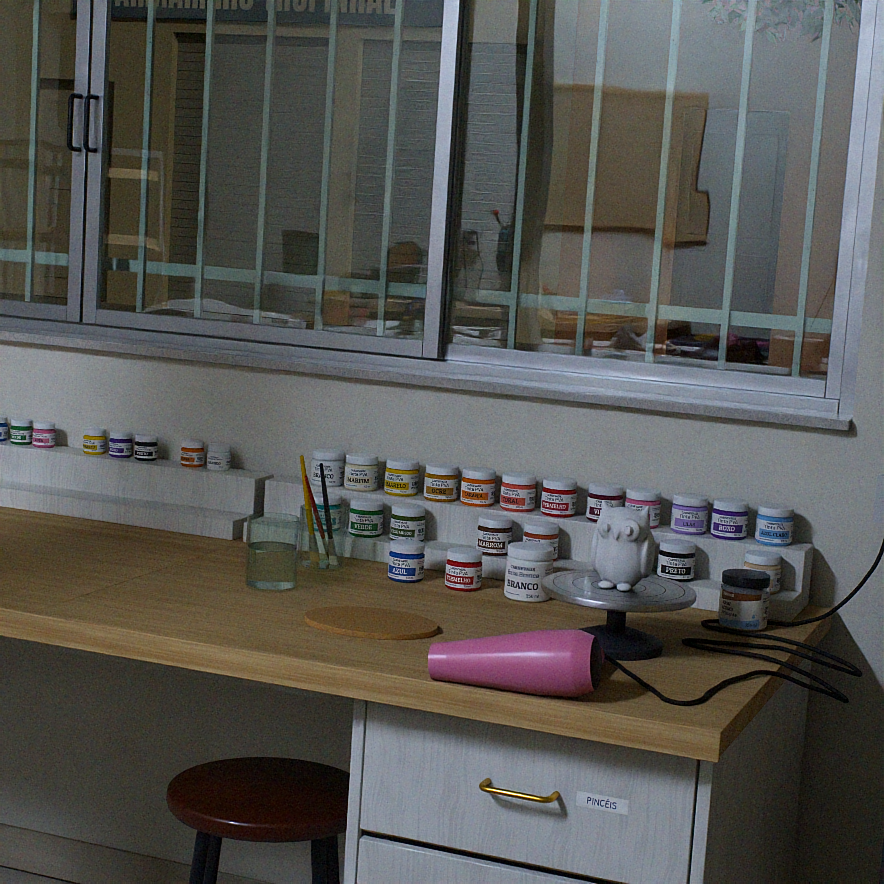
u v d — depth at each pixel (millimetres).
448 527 3079
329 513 2939
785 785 2803
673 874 2311
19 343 3466
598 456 3059
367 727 2451
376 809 2459
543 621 2706
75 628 2533
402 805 2444
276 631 2547
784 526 2882
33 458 3377
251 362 3257
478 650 2308
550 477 3051
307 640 2508
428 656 2331
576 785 2347
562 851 2364
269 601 2722
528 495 3041
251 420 3298
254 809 2657
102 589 2731
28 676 3541
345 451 3234
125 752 3476
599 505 2985
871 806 2950
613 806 2331
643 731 2237
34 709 3544
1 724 3577
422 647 2510
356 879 2490
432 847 2683
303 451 3265
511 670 2284
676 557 2869
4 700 3568
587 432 3062
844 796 2964
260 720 3358
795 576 2866
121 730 3474
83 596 2680
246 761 2871
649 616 2783
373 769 2454
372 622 2596
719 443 2979
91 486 3337
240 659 2440
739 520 2909
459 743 2403
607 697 2320
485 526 2987
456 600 2807
